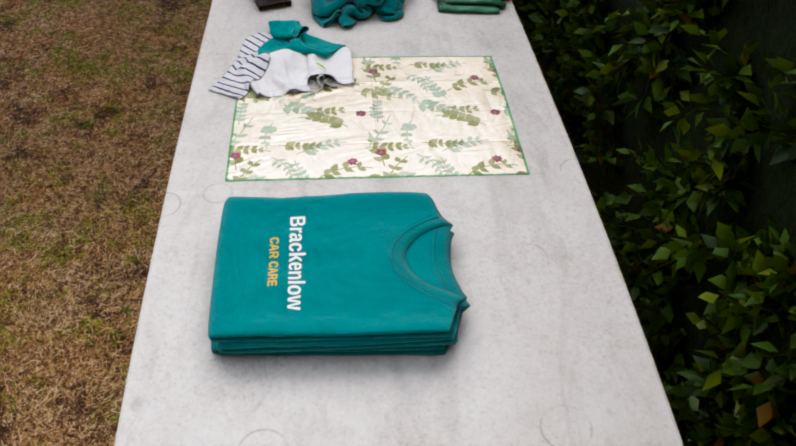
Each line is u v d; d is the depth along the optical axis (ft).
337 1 5.333
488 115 4.608
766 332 3.832
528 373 3.213
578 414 3.061
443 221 3.662
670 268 4.749
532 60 5.112
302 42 5.083
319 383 3.154
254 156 4.258
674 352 5.002
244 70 4.834
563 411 3.072
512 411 3.070
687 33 4.669
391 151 4.320
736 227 4.018
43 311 6.380
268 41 5.151
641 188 4.888
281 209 3.654
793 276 3.313
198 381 3.140
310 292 3.281
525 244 3.795
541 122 4.576
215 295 3.232
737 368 3.214
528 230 3.871
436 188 4.096
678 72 4.633
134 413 3.010
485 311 3.466
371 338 3.150
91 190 7.576
